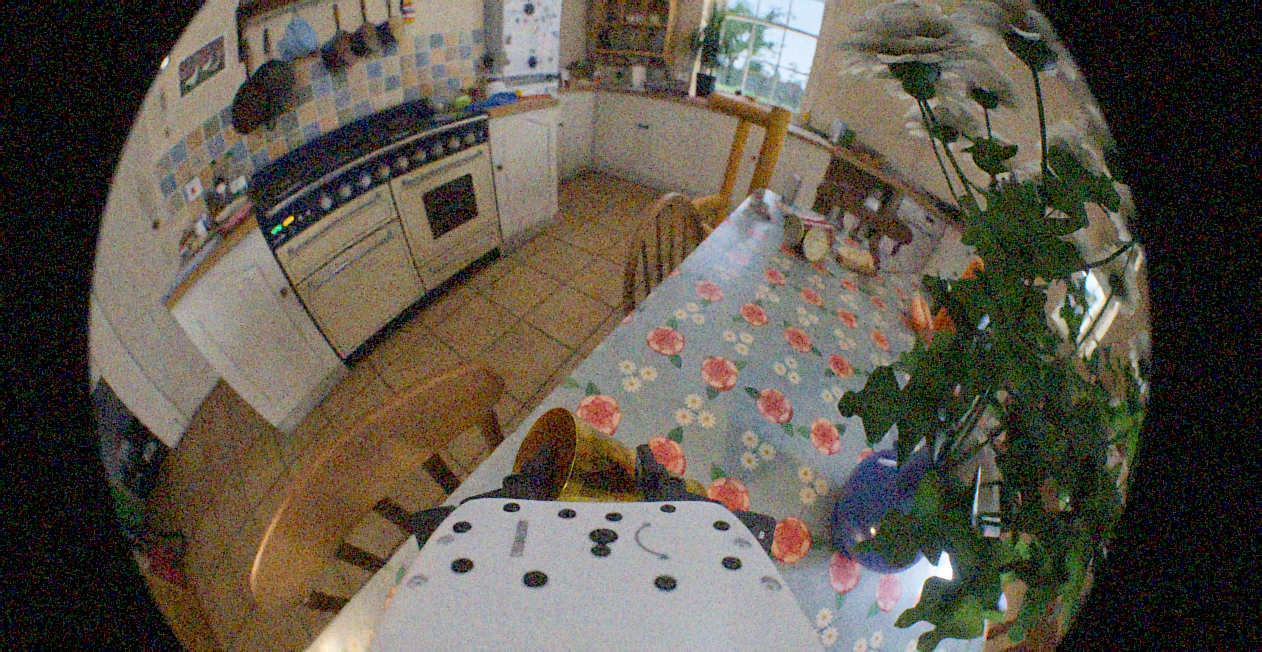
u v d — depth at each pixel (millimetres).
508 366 1316
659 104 2163
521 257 1856
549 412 192
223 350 504
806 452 352
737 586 54
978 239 90
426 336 1380
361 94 922
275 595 117
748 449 354
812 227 654
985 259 96
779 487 321
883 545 134
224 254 428
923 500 122
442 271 1434
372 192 904
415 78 1125
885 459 241
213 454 631
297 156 788
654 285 1770
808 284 610
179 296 271
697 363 438
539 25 1432
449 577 51
